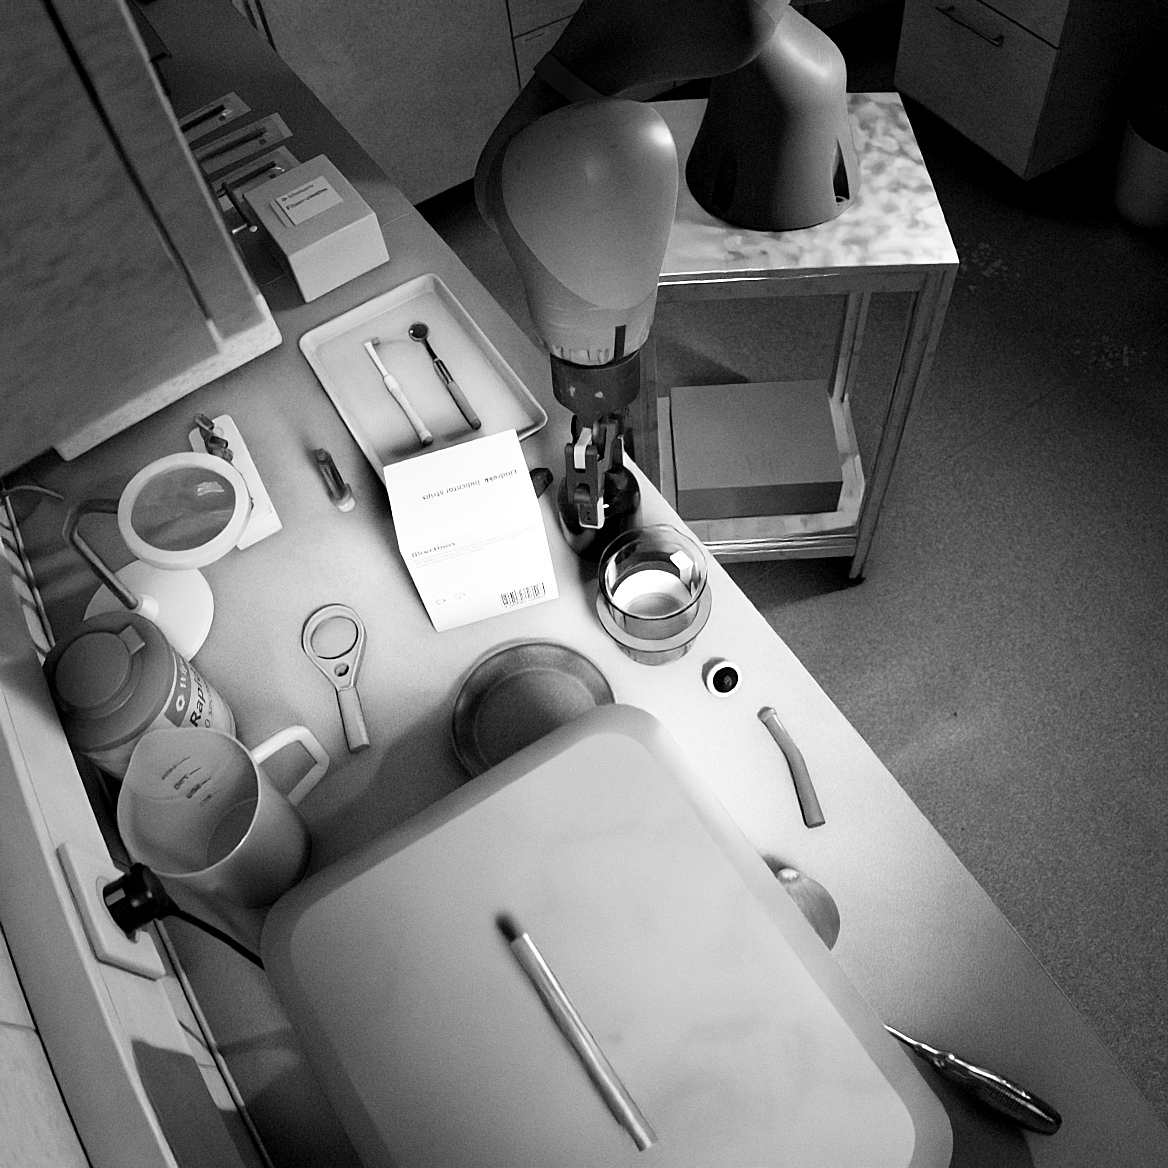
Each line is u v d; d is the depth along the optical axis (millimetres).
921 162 1345
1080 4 1934
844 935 796
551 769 599
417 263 1225
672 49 691
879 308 2320
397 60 2156
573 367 823
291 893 582
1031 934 1608
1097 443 2081
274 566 1024
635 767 595
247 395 1144
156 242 315
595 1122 499
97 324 324
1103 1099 705
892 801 847
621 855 570
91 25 251
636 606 945
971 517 2020
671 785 588
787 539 1866
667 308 2375
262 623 992
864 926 798
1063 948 1589
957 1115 715
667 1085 505
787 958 532
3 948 564
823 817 833
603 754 601
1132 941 1578
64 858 608
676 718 904
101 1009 547
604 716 618
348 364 1149
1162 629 1855
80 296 313
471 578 903
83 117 269
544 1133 498
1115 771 1730
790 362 2261
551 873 568
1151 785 1708
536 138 689
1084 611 1892
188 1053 624
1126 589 1905
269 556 1030
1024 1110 684
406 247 1242
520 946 516
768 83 1144
